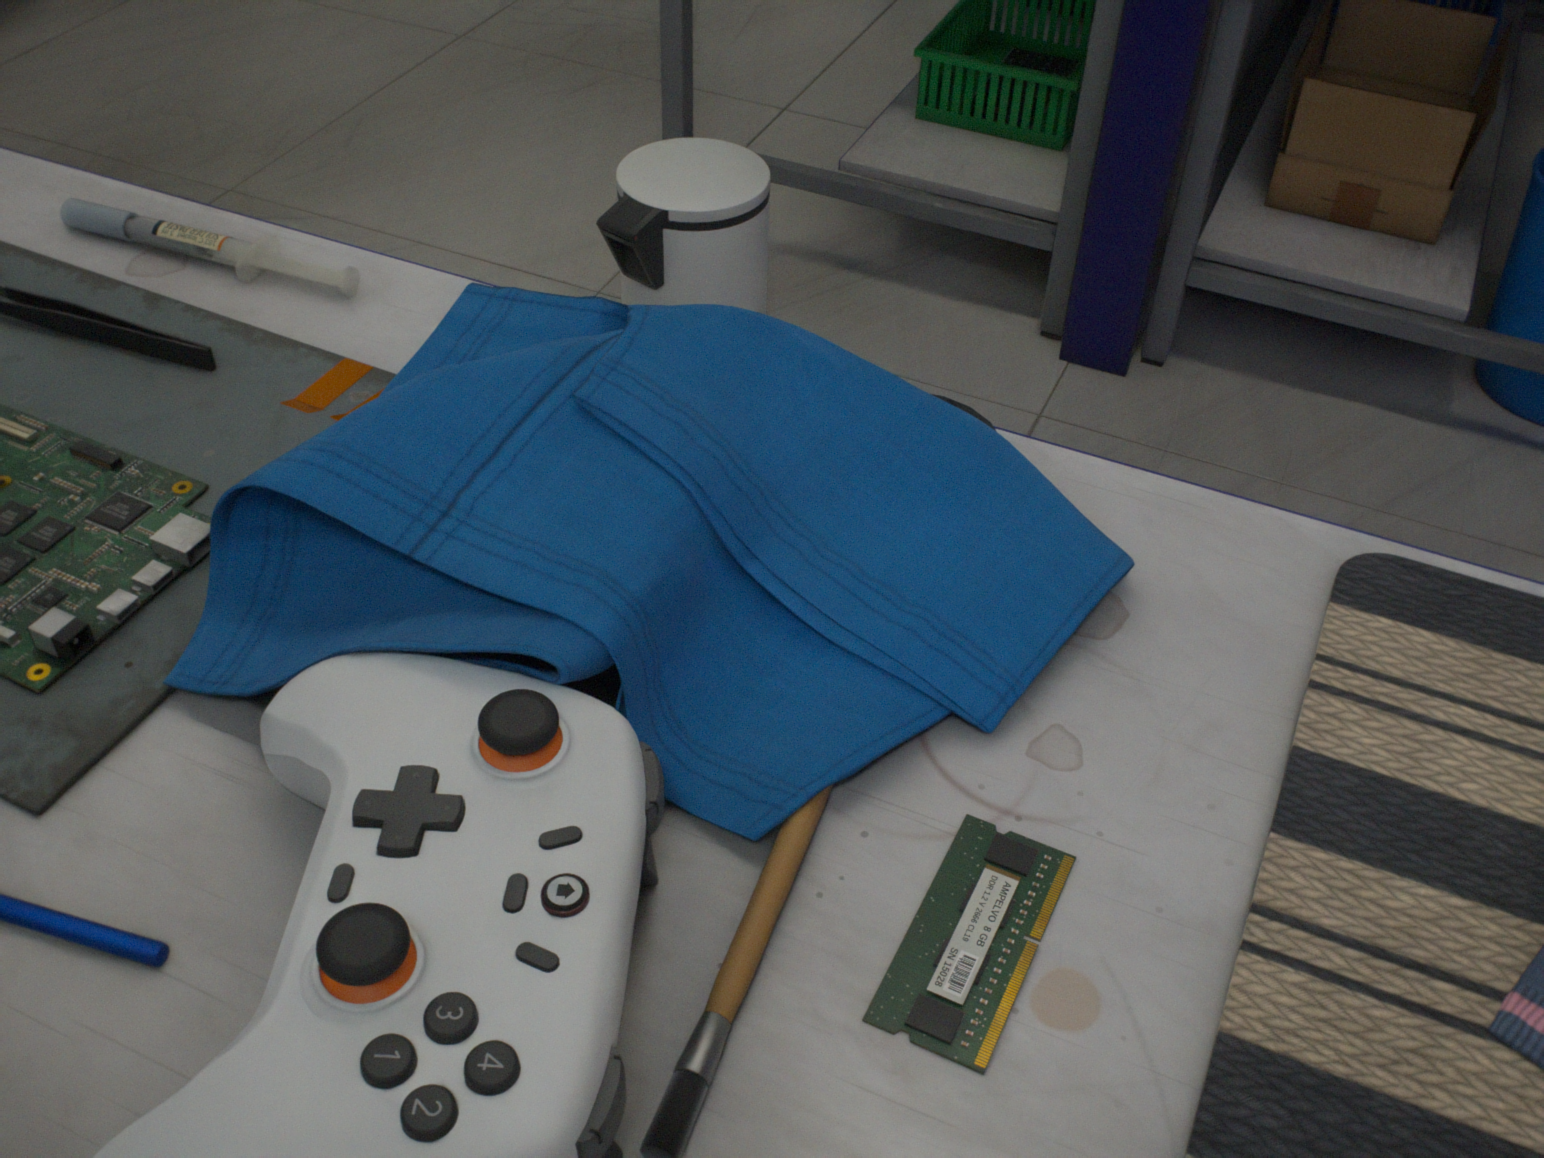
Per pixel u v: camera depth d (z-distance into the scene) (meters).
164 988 0.349
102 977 0.351
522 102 2.378
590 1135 0.287
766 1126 0.328
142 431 0.498
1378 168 1.781
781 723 0.407
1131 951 0.364
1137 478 0.499
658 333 0.446
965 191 1.880
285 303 0.562
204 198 2.128
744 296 1.689
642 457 0.421
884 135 1.980
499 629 0.375
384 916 0.301
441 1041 0.292
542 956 0.306
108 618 0.430
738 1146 0.325
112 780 0.394
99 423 0.501
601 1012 0.300
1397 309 1.731
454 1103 0.281
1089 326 1.842
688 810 0.388
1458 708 0.421
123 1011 0.344
